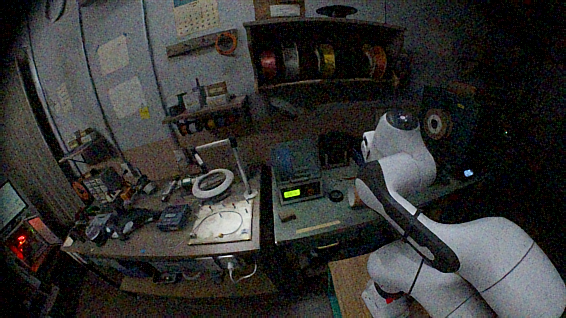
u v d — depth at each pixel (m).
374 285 0.525
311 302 1.061
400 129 0.305
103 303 0.627
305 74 0.915
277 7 0.526
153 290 0.788
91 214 0.579
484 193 1.414
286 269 1.297
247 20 0.679
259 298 1.073
